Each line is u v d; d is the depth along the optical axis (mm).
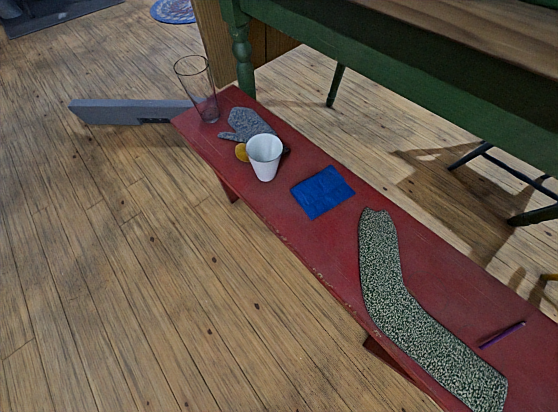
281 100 1231
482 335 305
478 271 347
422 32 240
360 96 1232
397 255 356
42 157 1067
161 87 1317
